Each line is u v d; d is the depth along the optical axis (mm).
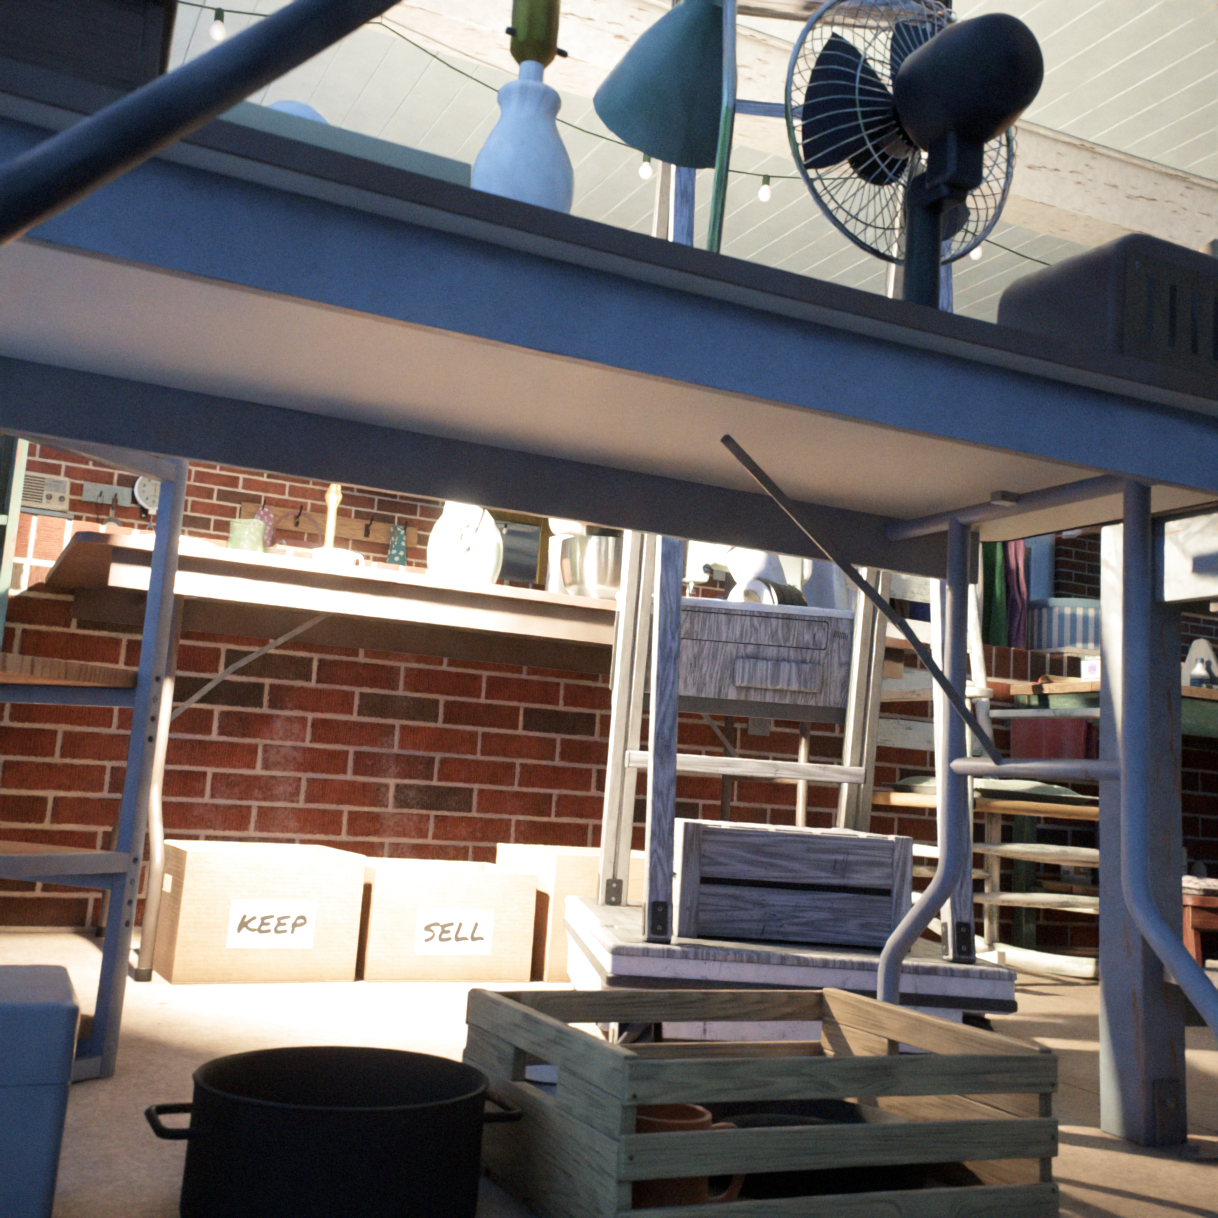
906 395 1072
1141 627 1332
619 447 1458
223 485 6373
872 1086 1216
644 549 2373
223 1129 1115
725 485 1602
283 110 906
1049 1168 1304
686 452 1460
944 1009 1854
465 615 2666
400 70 4400
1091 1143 1677
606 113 1280
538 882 2743
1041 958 3514
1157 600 1785
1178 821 1767
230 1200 1099
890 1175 1282
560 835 3508
